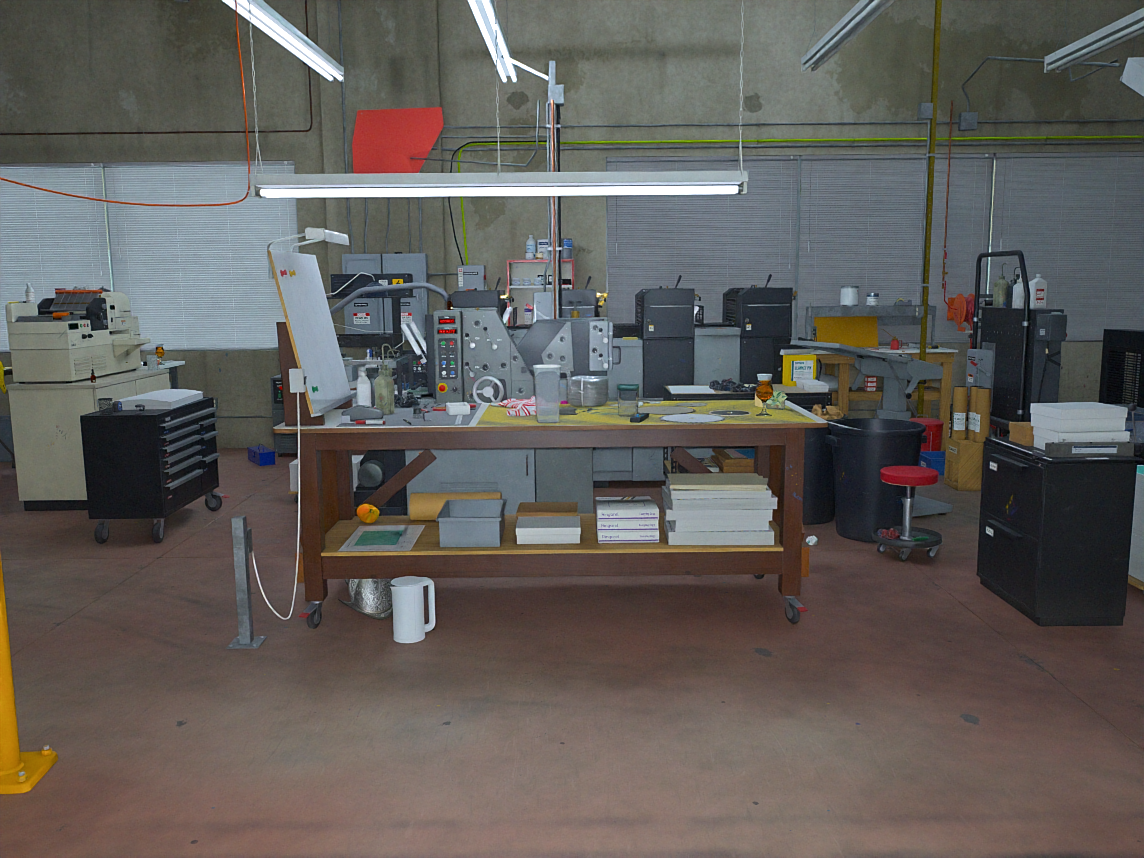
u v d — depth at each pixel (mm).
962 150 9271
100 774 3188
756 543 4526
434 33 8999
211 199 9344
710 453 7530
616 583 5168
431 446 4396
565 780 3117
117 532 6370
